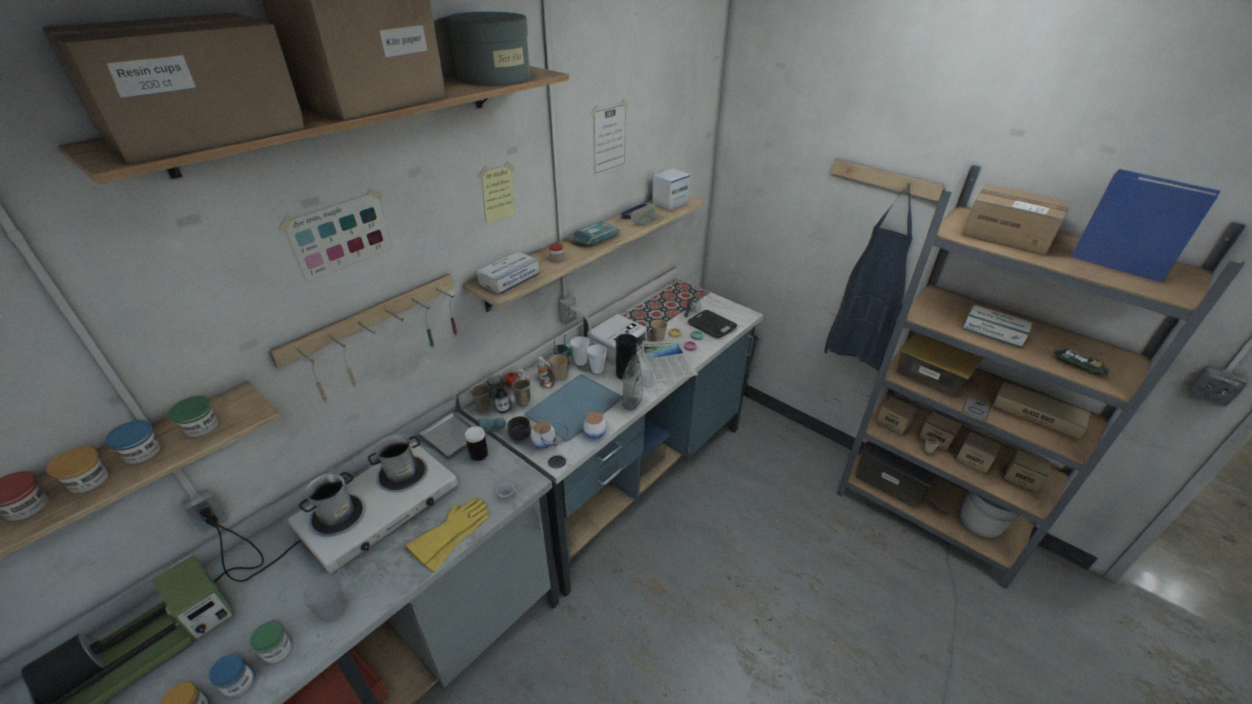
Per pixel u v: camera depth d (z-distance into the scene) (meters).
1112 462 2.658
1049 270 2.126
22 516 1.370
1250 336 2.147
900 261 2.812
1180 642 2.673
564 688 2.472
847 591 2.851
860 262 2.956
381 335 2.095
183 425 1.566
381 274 1.995
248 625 1.750
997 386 2.743
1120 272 2.104
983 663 2.583
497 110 2.082
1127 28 1.989
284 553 1.942
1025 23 2.156
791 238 3.212
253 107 1.294
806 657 2.592
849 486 3.241
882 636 2.674
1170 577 2.940
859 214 2.899
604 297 3.037
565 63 2.227
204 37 1.182
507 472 2.247
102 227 1.382
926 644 2.647
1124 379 2.252
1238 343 2.178
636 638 2.649
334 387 2.035
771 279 3.425
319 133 1.413
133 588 1.765
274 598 1.820
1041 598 2.837
